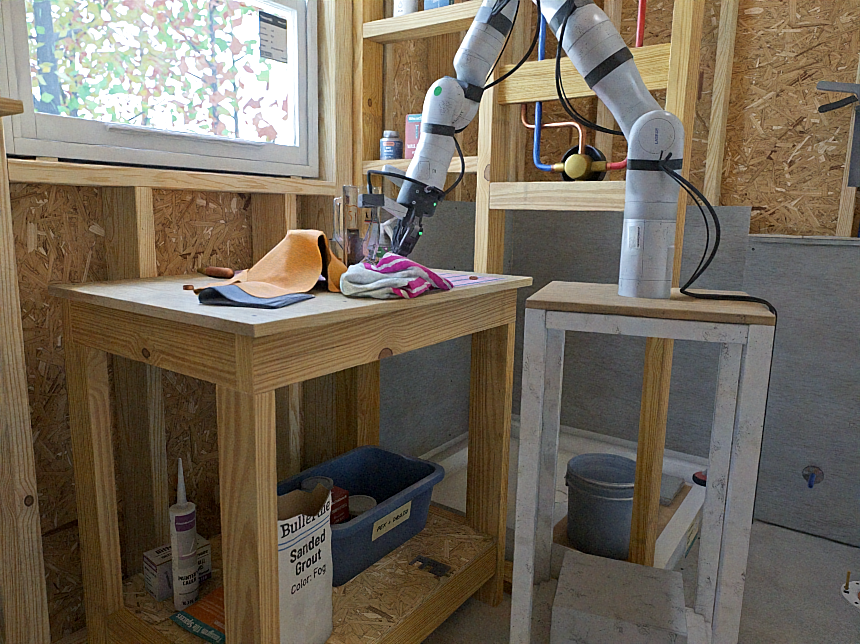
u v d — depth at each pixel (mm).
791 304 1934
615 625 1167
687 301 1087
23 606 1191
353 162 1784
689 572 1764
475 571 1489
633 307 1017
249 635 947
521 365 2664
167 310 931
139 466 1411
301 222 1844
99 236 1366
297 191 1633
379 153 1822
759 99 2112
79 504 1241
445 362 2293
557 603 1210
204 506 1677
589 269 2432
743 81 2133
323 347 968
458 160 1578
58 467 1351
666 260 1110
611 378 2435
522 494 1133
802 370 1939
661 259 1106
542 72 1441
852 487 1900
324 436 1902
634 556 1434
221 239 1623
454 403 2380
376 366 1926
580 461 1899
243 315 875
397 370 2057
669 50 1275
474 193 2615
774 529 2018
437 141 1133
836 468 1918
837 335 1873
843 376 1877
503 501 1559
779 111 2082
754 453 988
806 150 2051
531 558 1147
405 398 2113
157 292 1090
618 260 2360
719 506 1296
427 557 1465
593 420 2502
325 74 1713
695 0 1226
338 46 1692
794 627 1536
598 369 2462
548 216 2505
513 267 2627
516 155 2639
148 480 1395
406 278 1079
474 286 1273
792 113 2061
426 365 2193
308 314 895
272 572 934
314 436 1929
